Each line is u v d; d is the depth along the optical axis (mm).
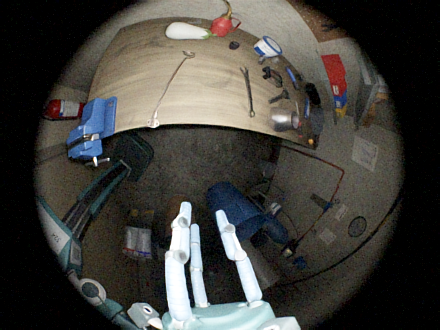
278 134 365
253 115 283
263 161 1510
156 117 187
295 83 253
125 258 411
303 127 437
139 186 988
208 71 177
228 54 154
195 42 95
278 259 1148
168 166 1068
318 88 263
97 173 464
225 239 96
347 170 339
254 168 1602
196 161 1182
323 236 488
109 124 114
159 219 1303
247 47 140
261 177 1775
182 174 1177
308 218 856
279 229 1034
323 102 384
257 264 1216
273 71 193
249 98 249
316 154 802
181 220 87
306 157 967
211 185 1408
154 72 120
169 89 169
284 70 227
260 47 118
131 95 124
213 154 1230
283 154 1374
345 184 360
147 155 708
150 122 179
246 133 1280
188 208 116
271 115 289
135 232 779
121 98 109
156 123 195
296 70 236
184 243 67
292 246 741
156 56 85
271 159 1645
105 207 519
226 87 218
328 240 369
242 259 67
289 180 1284
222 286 1266
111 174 401
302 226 922
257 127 312
